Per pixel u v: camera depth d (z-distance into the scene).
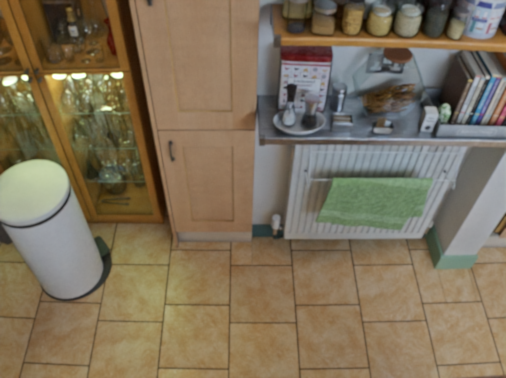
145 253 2.533
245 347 2.189
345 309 2.307
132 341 2.212
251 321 2.274
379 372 2.097
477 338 2.185
